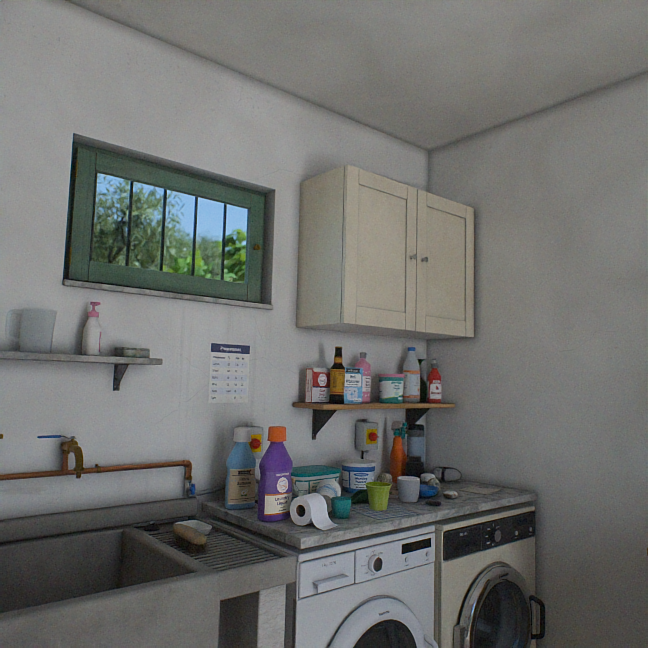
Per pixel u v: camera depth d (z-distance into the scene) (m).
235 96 2.303
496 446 2.605
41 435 1.776
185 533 1.685
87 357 1.751
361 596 1.798
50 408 1.797
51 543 1.707
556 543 2.358
